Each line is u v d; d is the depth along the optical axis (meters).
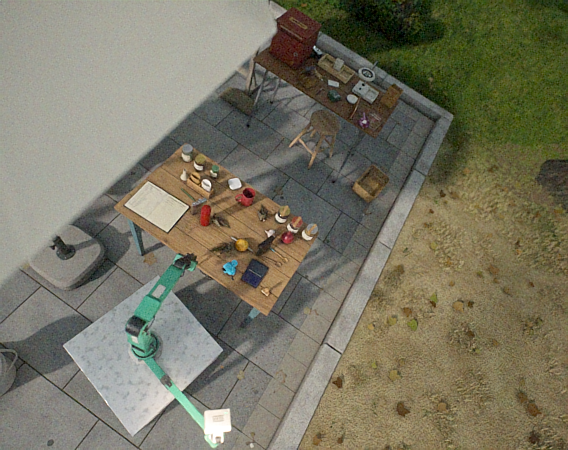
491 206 3.545
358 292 2.813
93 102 0.572
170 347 1.892
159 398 1.770
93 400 2.152
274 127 3.579
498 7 5.842
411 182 3.533
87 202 0.543
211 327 2.525
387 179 3.491
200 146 3.241
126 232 2.693
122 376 1.774
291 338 2.630
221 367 2.416
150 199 2.042
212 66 0.690
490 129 4.194
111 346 1.824
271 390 2.426
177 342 1.912
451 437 2.332
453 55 4.914
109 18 0.606
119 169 0.575
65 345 1.775
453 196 3.523
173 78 0.647
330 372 2.469
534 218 3.531
